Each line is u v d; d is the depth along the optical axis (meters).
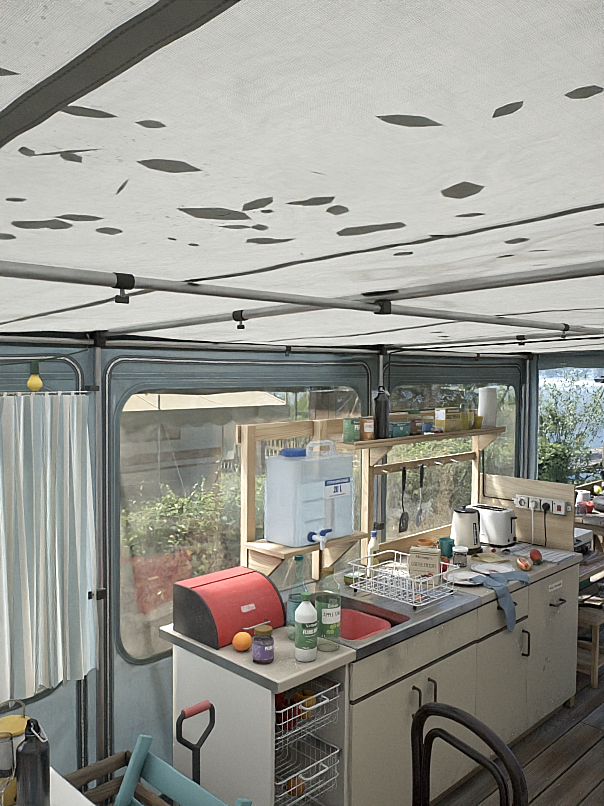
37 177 0.578
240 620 2.478
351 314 1.873
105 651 2.517
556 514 3.790
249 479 2.827
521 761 3.275
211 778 2.403
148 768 1.789
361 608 2.904
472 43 0.375
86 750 2.478
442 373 3.958
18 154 0.526
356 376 3.428
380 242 0.873
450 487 7.898
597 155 0.565
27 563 2.254
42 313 1.566
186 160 0.541
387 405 3.259
